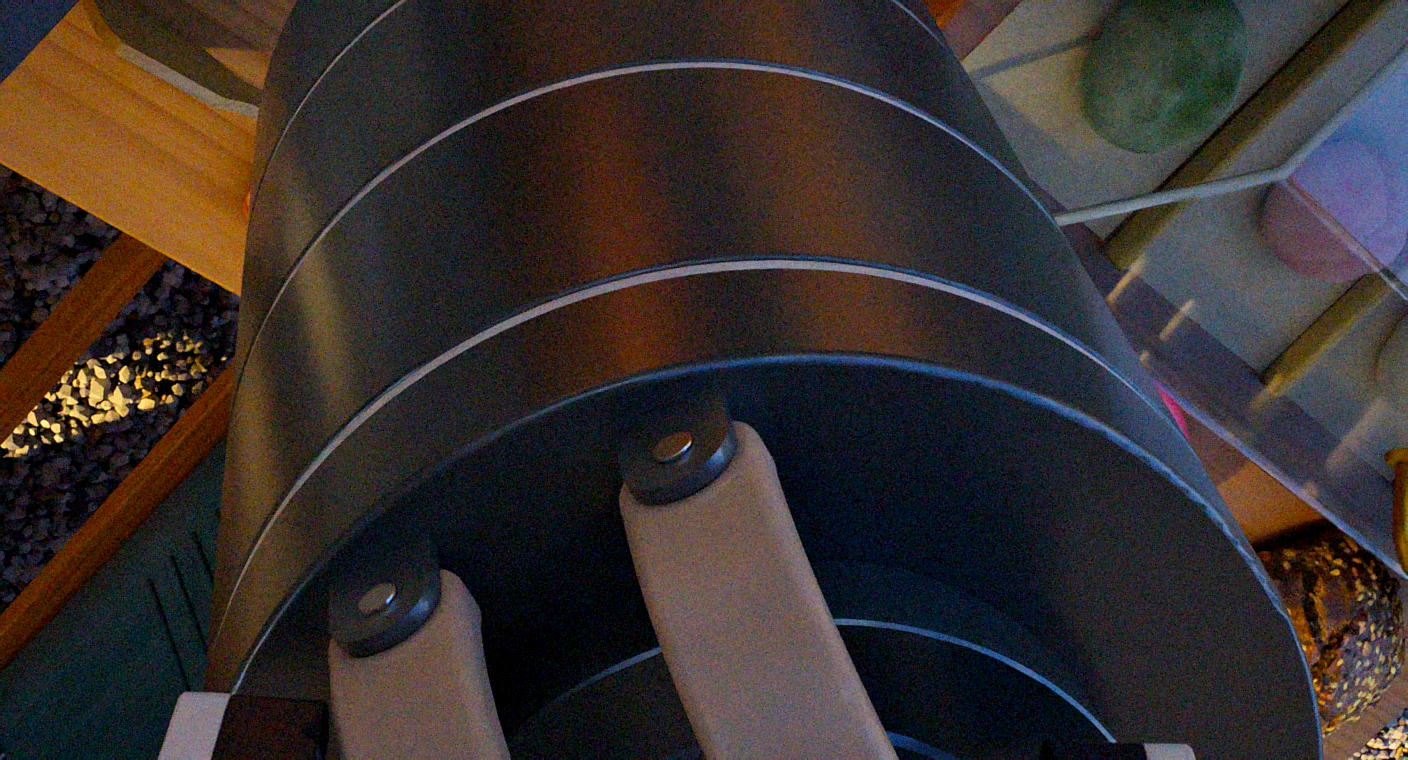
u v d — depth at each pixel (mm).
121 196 717
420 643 256
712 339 267
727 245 288
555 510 269
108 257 1662
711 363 263
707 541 248
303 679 275
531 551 271
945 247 299
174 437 1517
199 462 1529
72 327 1656
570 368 269
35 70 682
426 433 272
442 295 298
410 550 267
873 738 234
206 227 734
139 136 707
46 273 1768
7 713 1535
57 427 1856
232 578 299
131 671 1476
